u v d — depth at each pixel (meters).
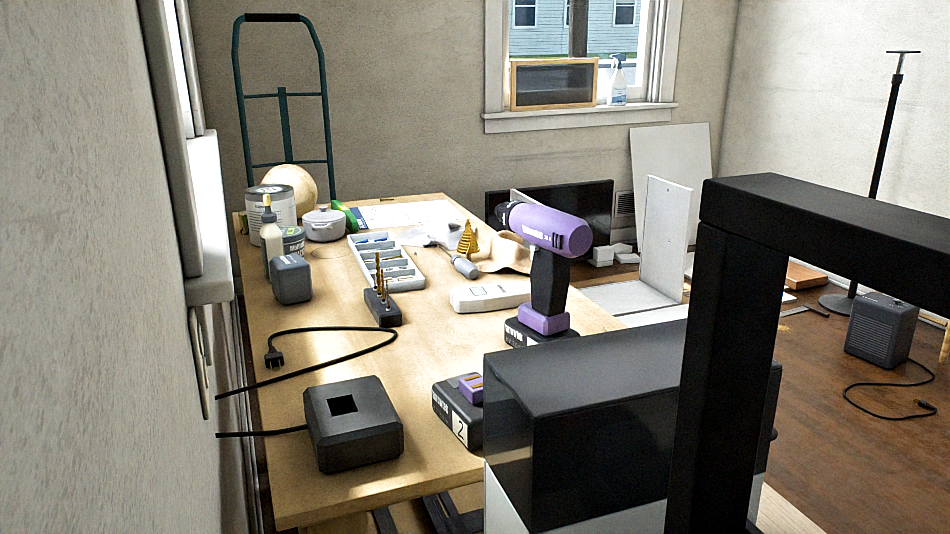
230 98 2.929
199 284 0.666
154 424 0.360
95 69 0.329
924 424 2.177
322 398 0.822
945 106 2.729
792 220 0.258
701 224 0.308
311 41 2.971
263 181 1.666
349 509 0.727
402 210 1.812
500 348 1.050
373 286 1.253
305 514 0.709
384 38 3.078
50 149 0.222
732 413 0.333
